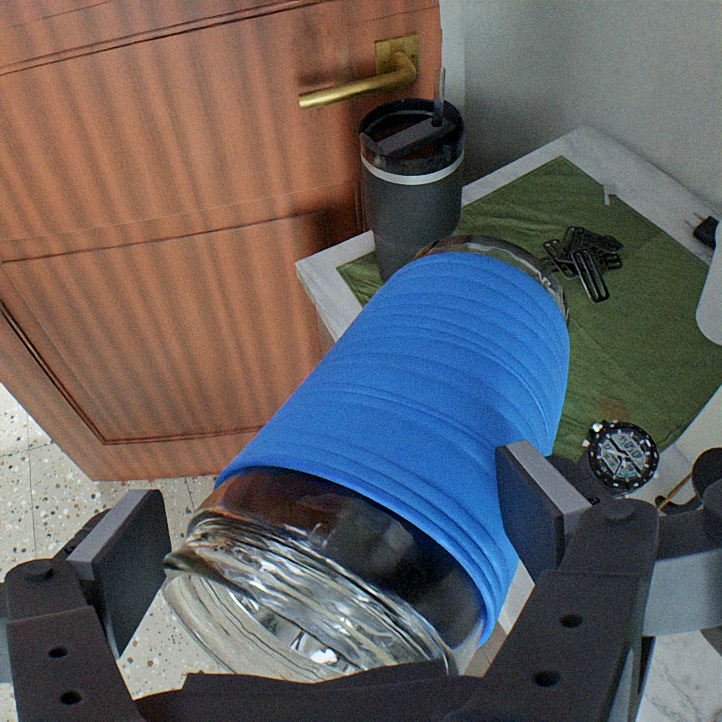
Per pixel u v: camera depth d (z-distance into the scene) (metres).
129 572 0.081
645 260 0.437
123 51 0.584
